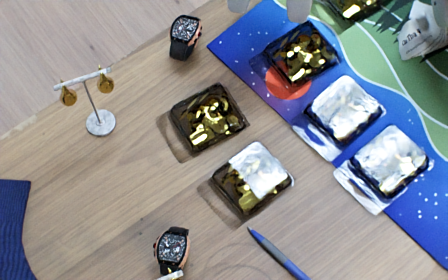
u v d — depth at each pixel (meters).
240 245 0.889
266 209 0.903
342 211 0.897
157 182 0.924
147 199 0.917
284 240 0.888
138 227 0.904
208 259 0.885
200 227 0.900
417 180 0.901
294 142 0.932
